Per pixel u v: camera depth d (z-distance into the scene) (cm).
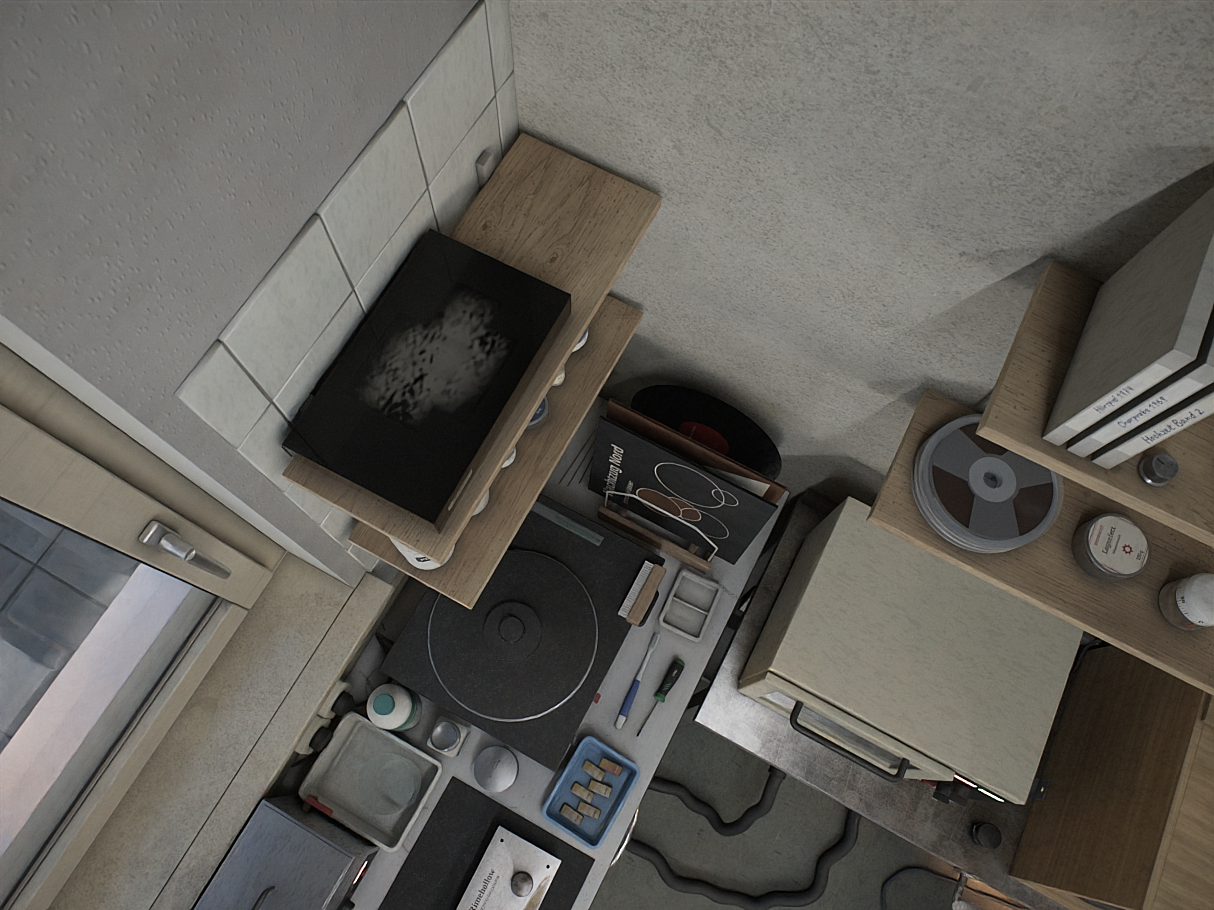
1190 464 79.2
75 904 127.3
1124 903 118.5
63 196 54.8
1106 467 78.5
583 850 149.2
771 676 134.0
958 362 110.7
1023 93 74.0
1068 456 79.1
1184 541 110.1
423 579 122.1
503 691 140.0
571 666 141.6
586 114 104.8
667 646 161.2
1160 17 63.4
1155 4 62.8
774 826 232.7
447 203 104.8
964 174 84.5
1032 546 109.3
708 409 146.6
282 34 66.0
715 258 117.4
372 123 83.0
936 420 114.8
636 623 144.0
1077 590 107.6
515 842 144.2
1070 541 109.7
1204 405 65.6
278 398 89.8
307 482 95.2
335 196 81.8
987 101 76.3
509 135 112.1
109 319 63.5
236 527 125.3
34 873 118.6
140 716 125.7
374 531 124.2
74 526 88.8
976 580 138.3
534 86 105.1
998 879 149.4
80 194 55.9
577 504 170.0
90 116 53.8
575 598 145.4
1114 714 143.0
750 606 164.1
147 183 60.7
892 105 81.7
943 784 143.1
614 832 150.3
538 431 130.0
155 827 131.0
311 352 91.6
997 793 129.7
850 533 140.4
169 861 129.5
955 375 113.4
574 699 141.7
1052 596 107.3
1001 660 134.2
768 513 135.7
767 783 215.3
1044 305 84.4
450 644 142.3
